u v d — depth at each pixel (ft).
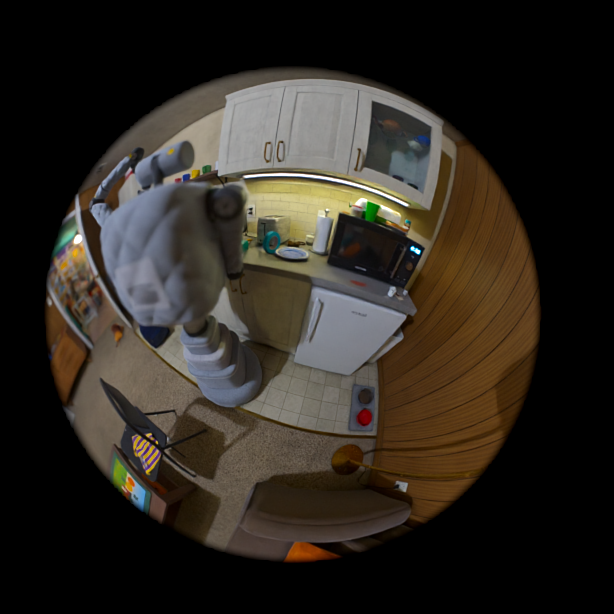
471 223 0.787
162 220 0.536
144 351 3.276
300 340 3.111
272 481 1.647
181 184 0.517
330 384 3.688
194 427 2.254
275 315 2.966
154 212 0.464
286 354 4.288
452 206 1.159
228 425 2.550
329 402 3.297
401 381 2.707
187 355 1.909
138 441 0.692
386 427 2.376
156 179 0.477
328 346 2.993
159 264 0.702
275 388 3.479
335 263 2.242
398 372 2.977
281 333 3.357
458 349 1.288
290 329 3.152
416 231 2.250
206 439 2.126
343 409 3.149
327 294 2.101
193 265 0.884
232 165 1.575
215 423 2.503
